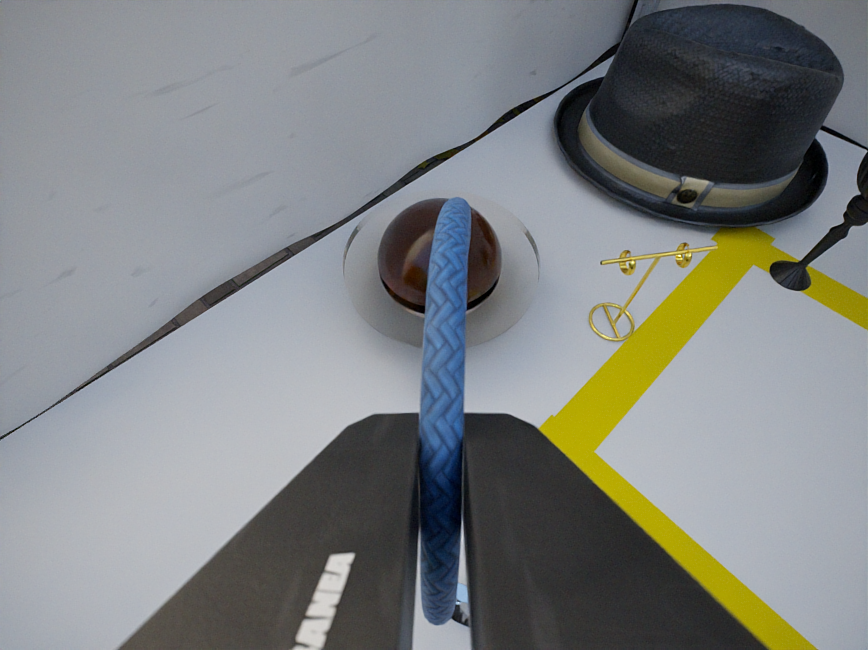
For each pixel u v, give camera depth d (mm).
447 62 394
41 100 217
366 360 337
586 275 384
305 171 353
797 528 278
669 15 399
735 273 387
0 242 236
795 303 371
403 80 371
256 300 366
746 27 391
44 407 312
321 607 53
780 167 396
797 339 352
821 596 258
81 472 291
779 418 316
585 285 378
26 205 235
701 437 308
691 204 420
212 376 329
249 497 284
